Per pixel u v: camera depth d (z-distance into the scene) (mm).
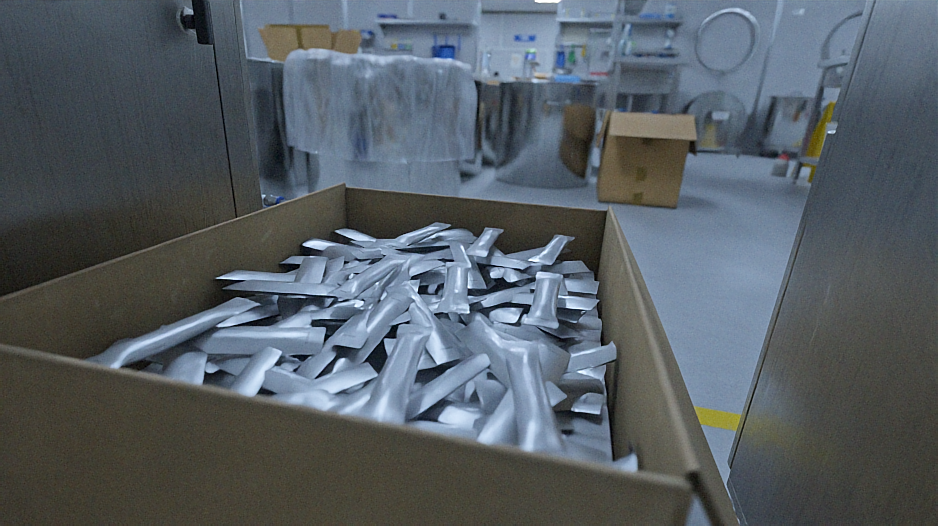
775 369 402
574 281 515
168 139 464
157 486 216
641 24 5403
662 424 205
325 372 335
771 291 1337
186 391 209
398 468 189
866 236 301
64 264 383
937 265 240
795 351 372
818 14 4988
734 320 1141
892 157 286
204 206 519
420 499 188
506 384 312
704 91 5491
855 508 278
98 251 409
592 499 173
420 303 411
